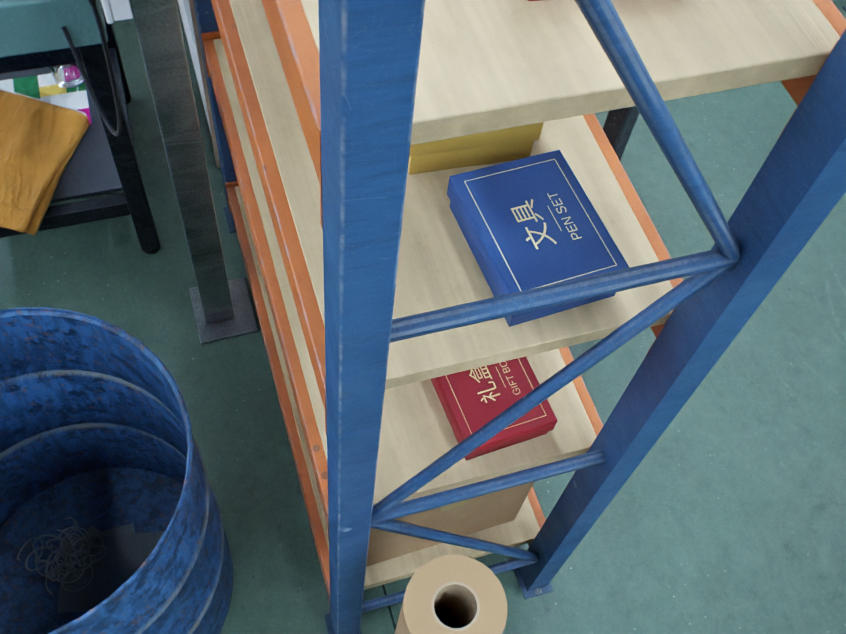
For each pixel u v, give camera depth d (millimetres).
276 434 1788
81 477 1705
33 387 1407
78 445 1612
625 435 1092
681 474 1819
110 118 1620
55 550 1586
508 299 734
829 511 1805
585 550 1720
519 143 995
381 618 1622
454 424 1191
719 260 777
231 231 2028
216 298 1825
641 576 1703
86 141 1889
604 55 609
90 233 1998
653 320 838
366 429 807
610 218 987
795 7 653
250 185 1412
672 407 1012
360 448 840
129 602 1111
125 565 1620
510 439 1184
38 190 1783
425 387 1253
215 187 2094
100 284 1932
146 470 1723
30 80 1962
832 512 1804
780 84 2440
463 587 1050
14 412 1442
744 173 2260
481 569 1057
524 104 580
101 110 1504
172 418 1386
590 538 1733
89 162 1861
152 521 1673
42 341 1301
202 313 1908
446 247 948
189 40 2183
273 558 1661
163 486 1710
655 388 988
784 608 1695
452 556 1062
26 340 1293
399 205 538
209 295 1809
